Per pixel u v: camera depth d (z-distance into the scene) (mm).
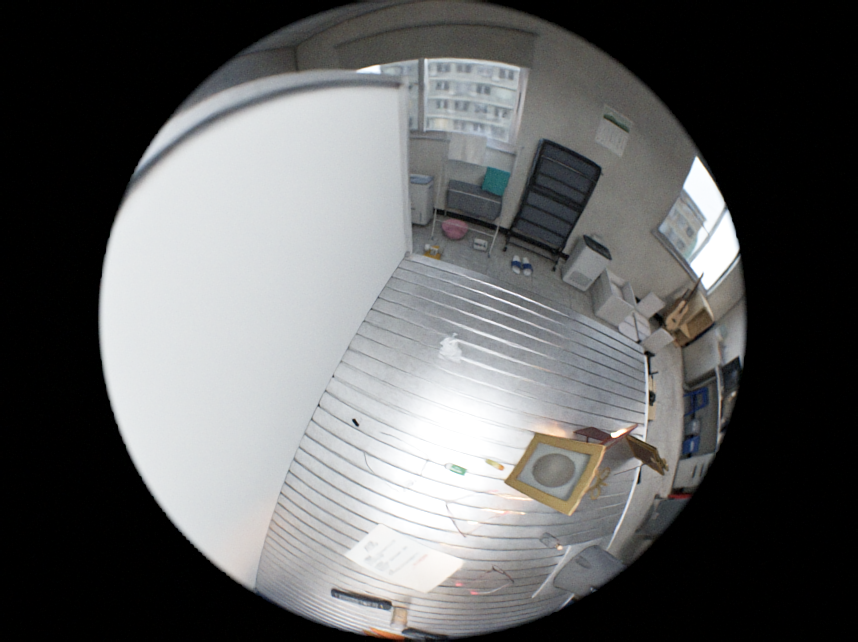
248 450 238
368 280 581
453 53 505
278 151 155
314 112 156
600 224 1294
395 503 366
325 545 254
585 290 1621
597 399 485
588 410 471
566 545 206
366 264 535
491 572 203
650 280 1267
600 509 254
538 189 1254
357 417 489
